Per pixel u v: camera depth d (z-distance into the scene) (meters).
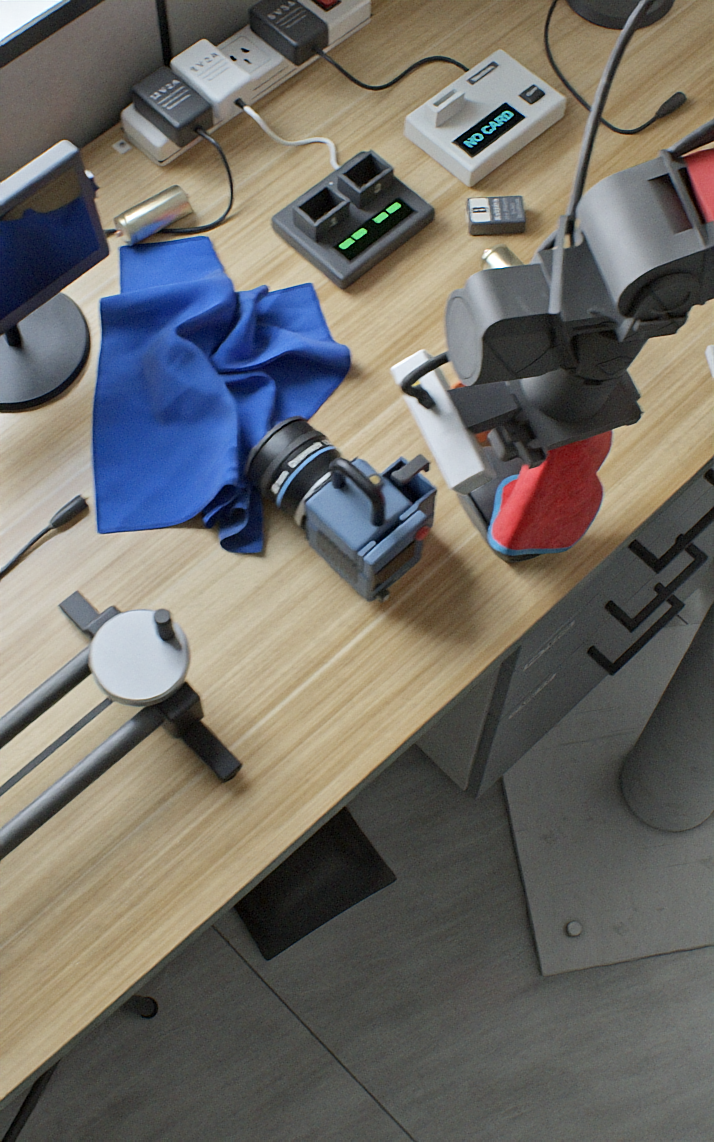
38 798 1.108
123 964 1.105
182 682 1.131
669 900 1.998
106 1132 1.885
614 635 1.932
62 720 1.189
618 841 2.035
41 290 1.249
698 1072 1.910
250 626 1.222
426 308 1.354
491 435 1.032
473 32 1.498
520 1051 1.926
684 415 1.304
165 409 1.285
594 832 2.041
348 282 1.351
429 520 1.231
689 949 1.977
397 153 1.431
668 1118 1.885
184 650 1.135
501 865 2.036
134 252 1.382
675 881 2.010
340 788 1.163
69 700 1.196
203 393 1.272
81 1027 1.085
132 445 1.294
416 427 1.301
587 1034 1.934
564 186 1.413
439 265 1.374
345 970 1.976
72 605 1.214
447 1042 1.933
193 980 1.971
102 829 1.150
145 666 1.130
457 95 1.395
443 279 1.367
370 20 1.506
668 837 2.037
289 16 1.420
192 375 1.271
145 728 1.132
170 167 1.426
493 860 2.039
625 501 1.268
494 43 1.492
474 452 0.975
